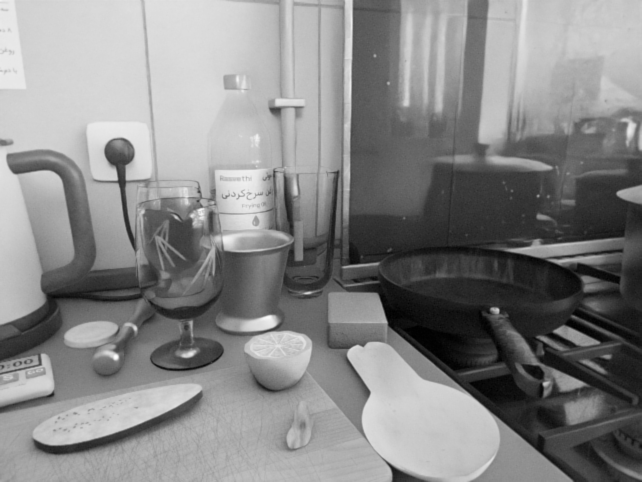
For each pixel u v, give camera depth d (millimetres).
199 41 708
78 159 691
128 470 329
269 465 334
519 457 369
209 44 713
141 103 701
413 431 391
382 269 710
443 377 483
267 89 754
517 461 364
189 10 694
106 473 326
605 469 429
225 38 718
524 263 746
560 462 387
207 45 712
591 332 635
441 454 360
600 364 612
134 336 558
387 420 405
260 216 665
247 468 331
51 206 694
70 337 551
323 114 791
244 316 576
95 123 678
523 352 415
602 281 925
